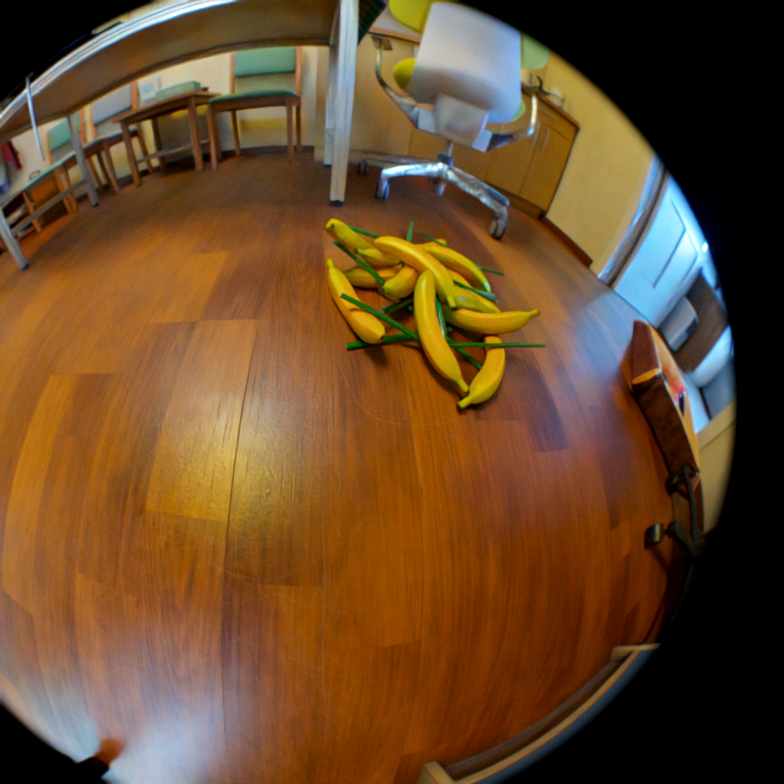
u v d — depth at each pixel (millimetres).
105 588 186
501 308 421
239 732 112
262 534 234
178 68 537
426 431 290
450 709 117
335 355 342
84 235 675
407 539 231
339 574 216
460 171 648
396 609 195
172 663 154
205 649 169
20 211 892
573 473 253
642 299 598
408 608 195
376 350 348
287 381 321
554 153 560
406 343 356
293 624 190
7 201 715
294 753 97
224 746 95
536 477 256
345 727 120
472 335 374
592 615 131
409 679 151
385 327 371
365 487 259
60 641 130
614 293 688
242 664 164
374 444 282
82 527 217
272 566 219
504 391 321
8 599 130
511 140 399
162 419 292
